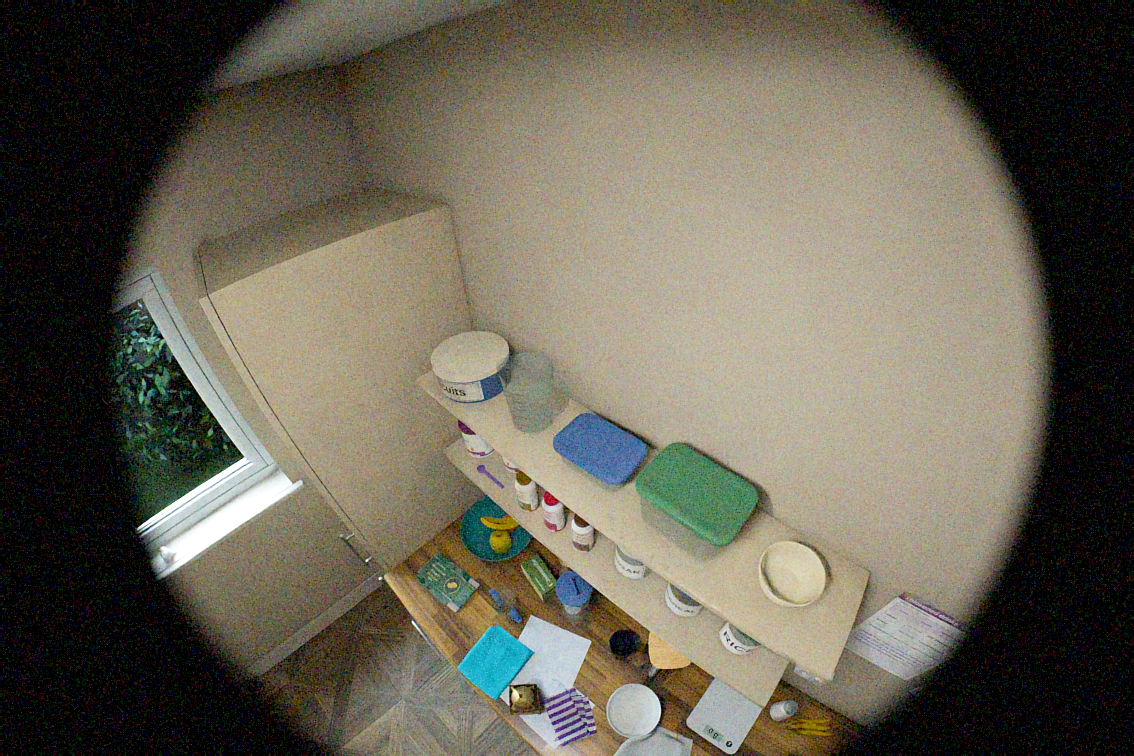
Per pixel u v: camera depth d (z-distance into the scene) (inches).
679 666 31.67
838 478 22.00
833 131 14.10
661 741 33.31
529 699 33.84
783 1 12.35
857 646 26.83
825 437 21.47
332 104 39.87
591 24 18.40
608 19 17.66
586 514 28.11
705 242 21.08
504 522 52.54
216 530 47.40
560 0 18.59
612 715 35.60
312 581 64.74
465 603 46.61
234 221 37.15
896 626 23.03
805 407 21.56
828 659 18.89
